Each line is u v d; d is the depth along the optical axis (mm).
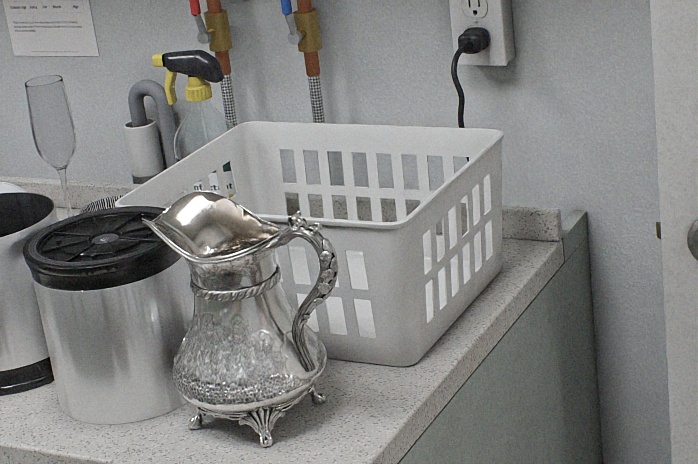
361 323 1652
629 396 1974
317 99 1963
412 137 1757
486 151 1644
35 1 2176
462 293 1638
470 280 1656
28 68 2232
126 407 1495
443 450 1524
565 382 1863
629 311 1925
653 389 1953
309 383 1417
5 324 1574
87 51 2167
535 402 1767
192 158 1757
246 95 2070
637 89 1804
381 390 1501
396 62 1941
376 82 1967
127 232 1518
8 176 2336
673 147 1607
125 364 1479
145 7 2091
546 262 1771
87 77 2187
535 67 1854
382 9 1921
